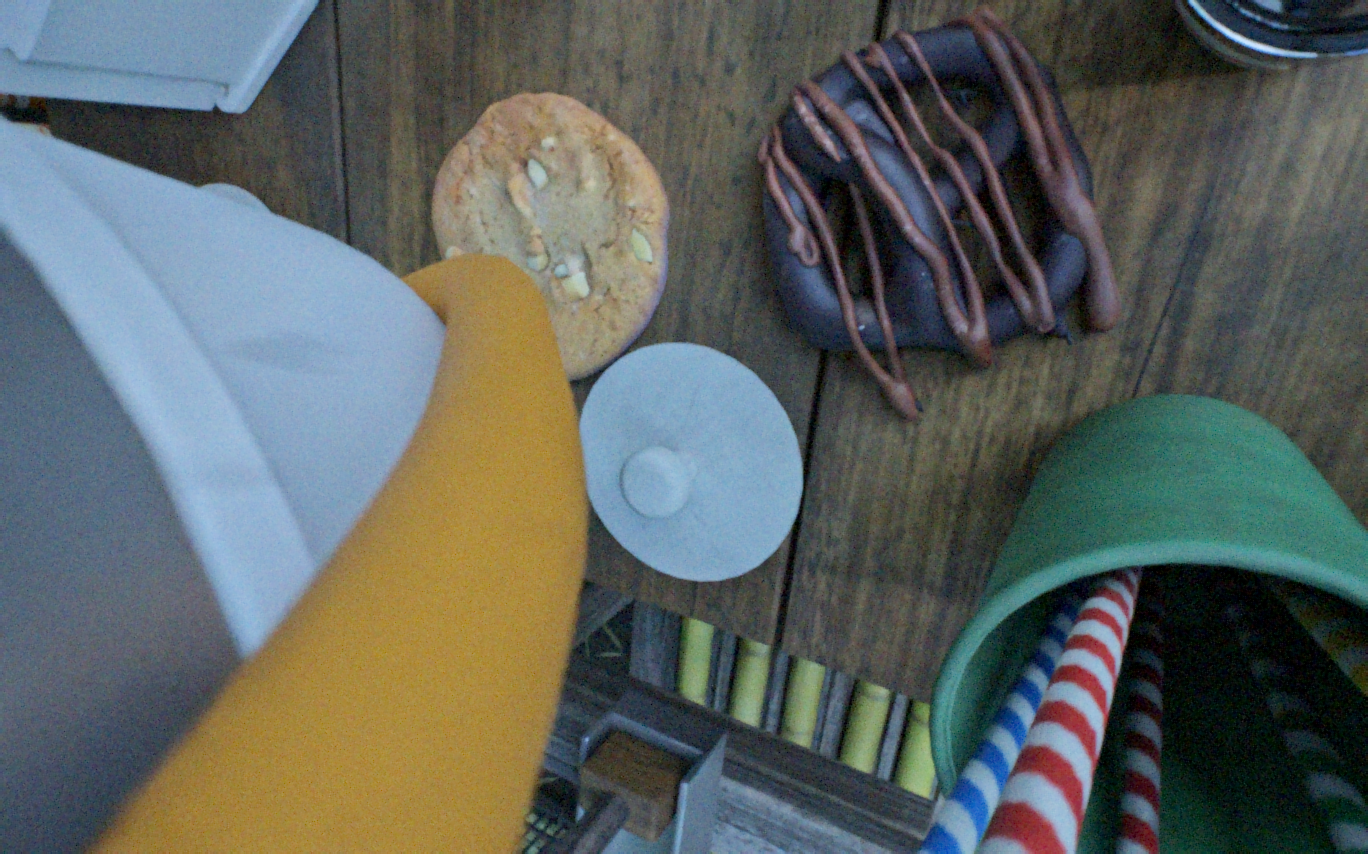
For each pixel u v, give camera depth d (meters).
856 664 0.257
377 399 0.056
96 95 0.283
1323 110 0.167
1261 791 0.145
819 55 0.210
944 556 0.233
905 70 0.192
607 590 0.589
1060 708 0.076
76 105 0.360
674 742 0.379
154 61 0.269
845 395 0.233
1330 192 0.171
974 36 0.183
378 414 0.055
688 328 0.251
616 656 1.532
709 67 0.224
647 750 0.378
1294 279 0.178
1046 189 0.183
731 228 0.235
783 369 0.240
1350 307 0.175
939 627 0.240
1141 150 0.184
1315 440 0.184
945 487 0.227
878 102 0.197
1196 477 0.130
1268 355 0.184
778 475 0.240
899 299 0.204
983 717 0.145
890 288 0.206
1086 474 0.151
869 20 0.203
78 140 0.367
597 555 0.295
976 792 0.113
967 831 0.108
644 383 0.252
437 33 0.262
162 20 0.256
